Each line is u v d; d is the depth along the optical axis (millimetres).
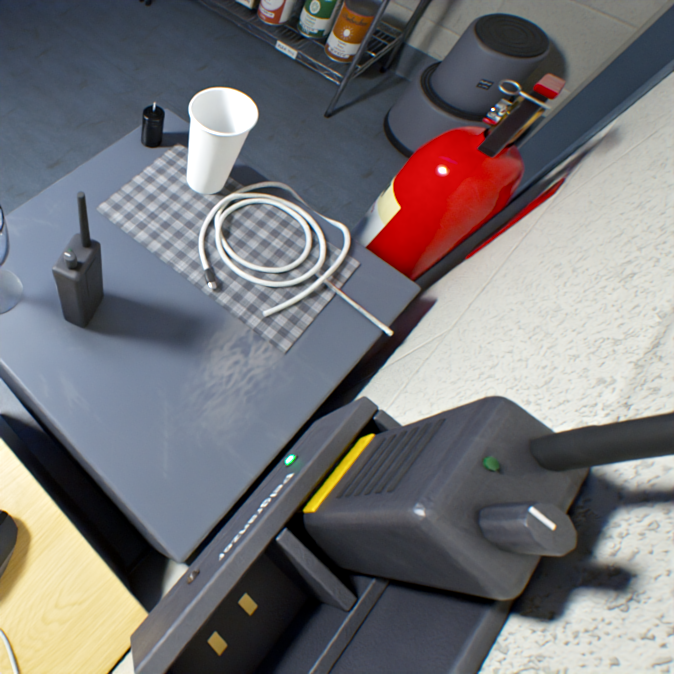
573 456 113
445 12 1737
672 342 163
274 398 500
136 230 593
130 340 526
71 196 619
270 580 214
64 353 518
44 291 553
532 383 222
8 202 1636
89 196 619
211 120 581
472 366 305
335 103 1802
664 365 157
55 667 448
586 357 201
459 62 1519
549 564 132
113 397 496
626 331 192
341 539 167
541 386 213
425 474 128
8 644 452
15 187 1667
